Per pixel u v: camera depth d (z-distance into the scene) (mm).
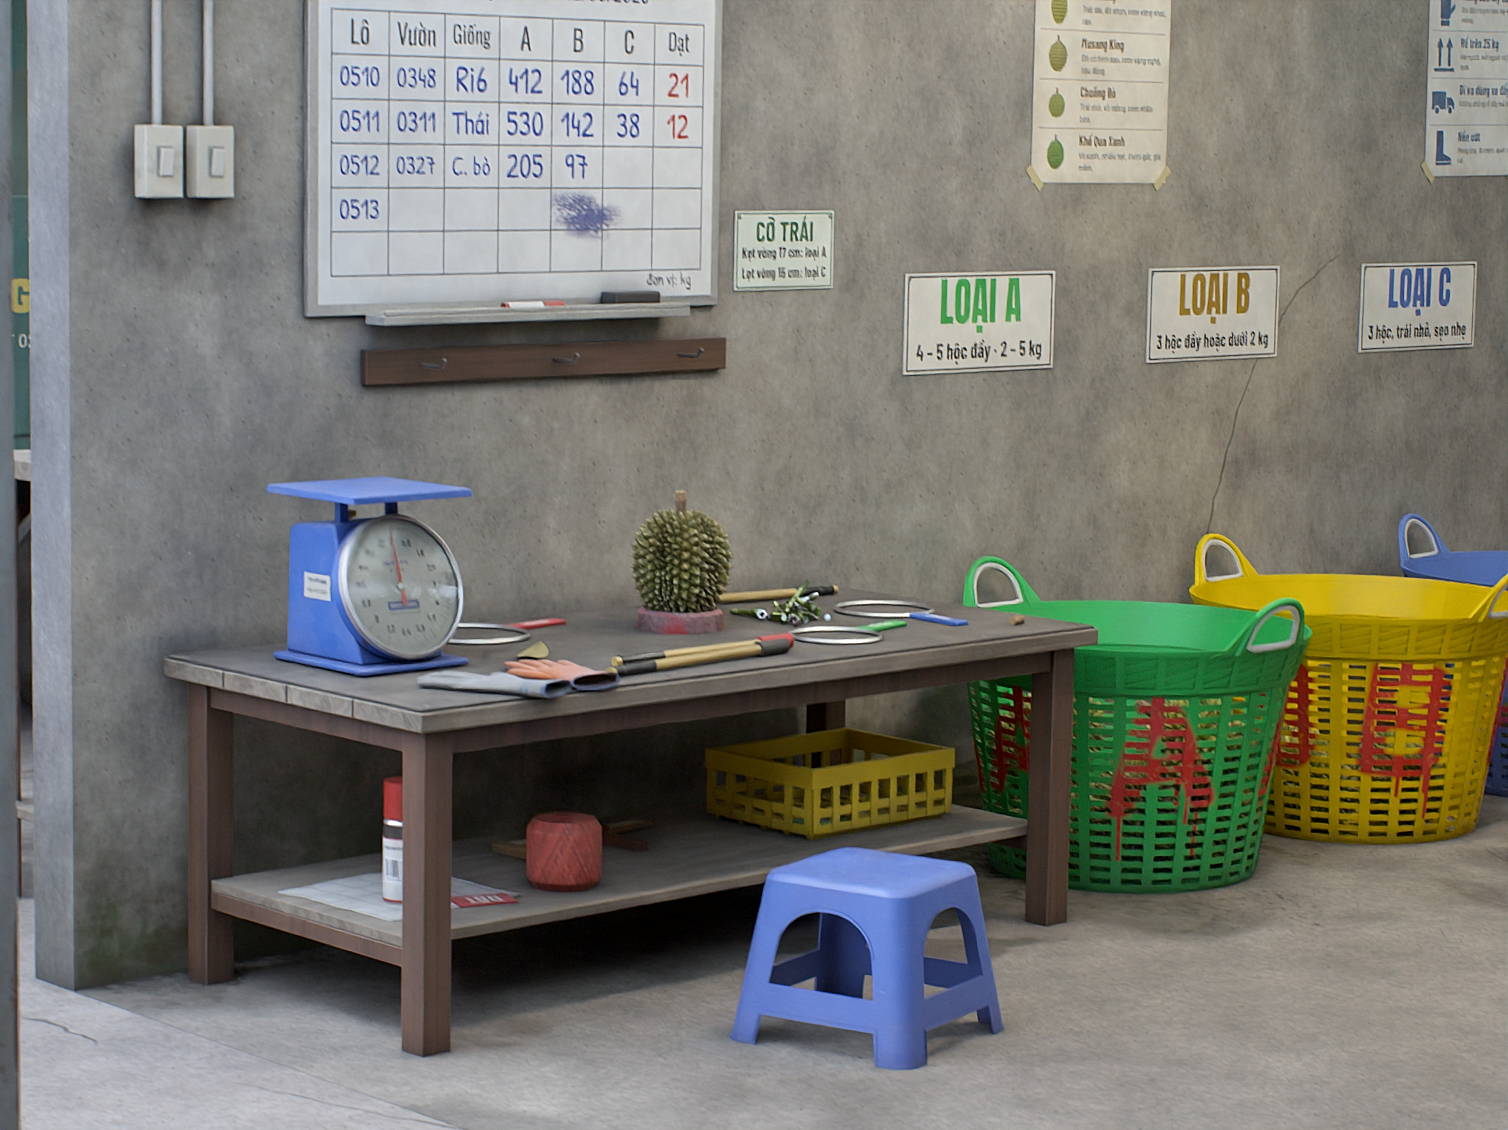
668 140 6452
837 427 6846
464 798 6300
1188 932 6344
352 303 6000
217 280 5824
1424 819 7262
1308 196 7773
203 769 5788
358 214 5989
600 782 6519
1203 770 6620
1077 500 7350
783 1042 5532
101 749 5763
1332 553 7964
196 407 5821
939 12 6921
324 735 6072
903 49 6863
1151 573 7538
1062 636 6274
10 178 3131
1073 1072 5385
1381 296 7985
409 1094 5198
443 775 5375
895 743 6529
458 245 6144
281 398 5937
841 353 6833
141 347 5736
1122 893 6661
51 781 5778
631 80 6376
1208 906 6561
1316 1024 5702
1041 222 7186
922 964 5429
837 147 6768
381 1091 5211
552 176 6273
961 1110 5165
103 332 5684
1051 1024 5673
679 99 6460
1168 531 7562
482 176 6164
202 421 5832
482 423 6240
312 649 5718
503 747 6350
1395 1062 5475
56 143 5628
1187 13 7430
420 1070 5331
